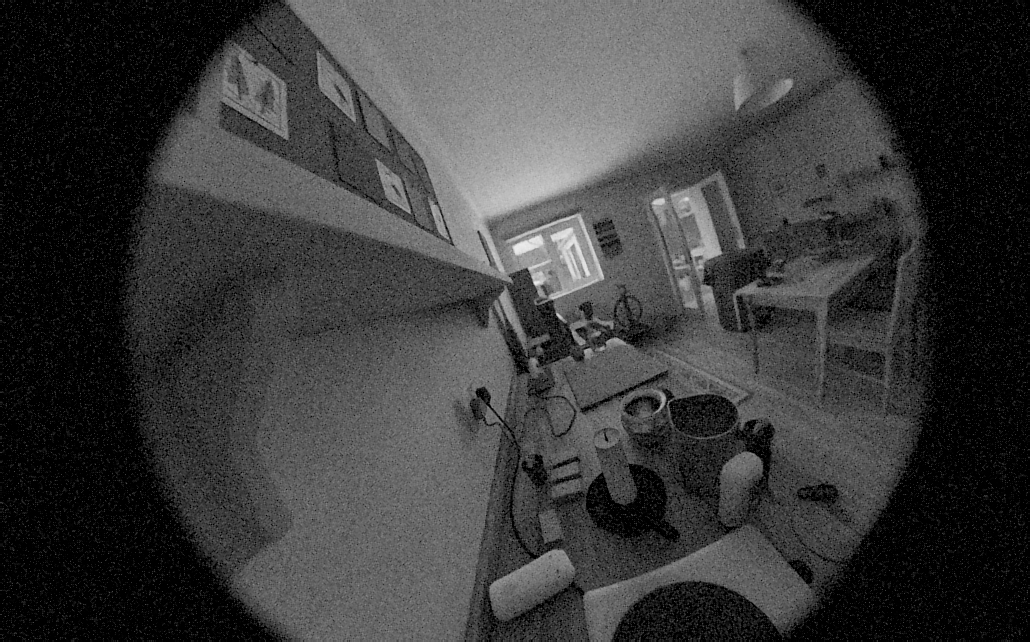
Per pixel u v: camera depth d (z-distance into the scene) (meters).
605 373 0.779
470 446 0.421
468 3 0.430
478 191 1.979
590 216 3.135
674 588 0.128
